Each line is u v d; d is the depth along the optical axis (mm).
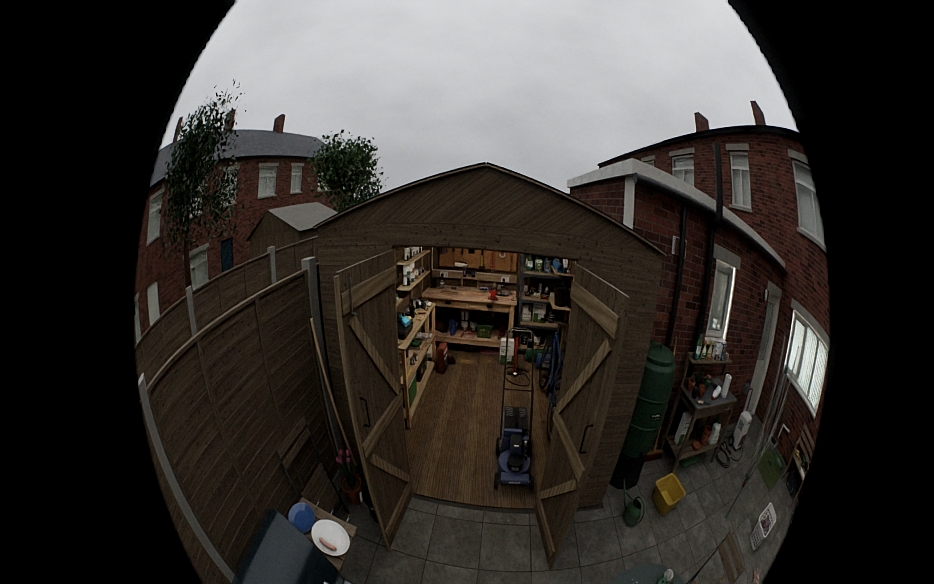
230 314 936
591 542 1891
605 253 1651
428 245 1747
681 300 2382
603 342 1284
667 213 2169
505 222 1668
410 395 3397
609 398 1224
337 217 1750
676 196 1971
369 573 1524
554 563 1765
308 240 3887
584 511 2223
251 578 356
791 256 1437
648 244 1605
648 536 1755
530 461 2882
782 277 1868
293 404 1627
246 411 1064
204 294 1526
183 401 447
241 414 1008
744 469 1778
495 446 3088
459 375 4404
